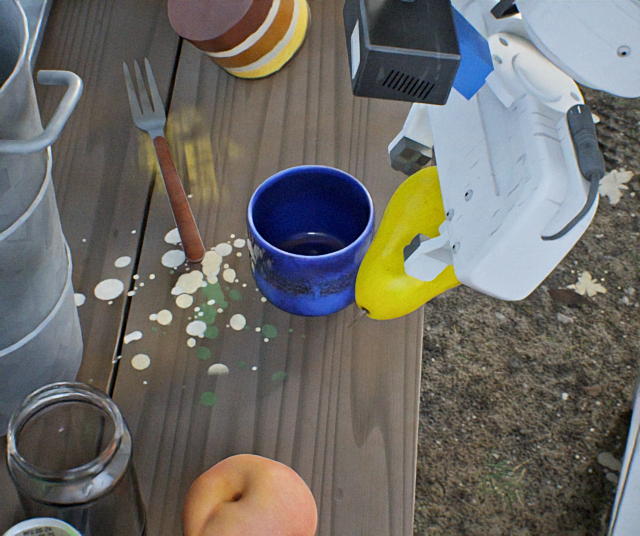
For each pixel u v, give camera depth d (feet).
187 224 3.755
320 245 3.740
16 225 2.996
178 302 3.669
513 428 6.253
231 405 3.487
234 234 3.802
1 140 2.799
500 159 2.517
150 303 3.670
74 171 3.936
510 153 2.498
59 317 3.330
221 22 3.897
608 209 6.981
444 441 6.216
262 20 3.914
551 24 2.406
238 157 3.963
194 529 3.087
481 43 2.558
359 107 4.073
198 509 3.076
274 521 3.033
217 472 3.122
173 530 3.289
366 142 3.994
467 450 6.189
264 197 3.594
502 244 2.424
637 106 7.387
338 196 3.648
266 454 3.406
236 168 3.939
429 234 2.757
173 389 3.515
